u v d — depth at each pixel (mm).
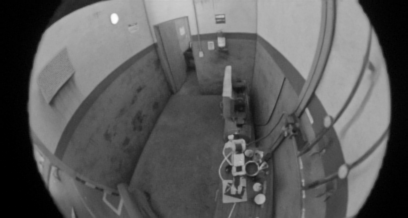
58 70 288
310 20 344
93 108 1003
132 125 1845
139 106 2044
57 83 308
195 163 1858
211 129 2350
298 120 624
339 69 239
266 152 1054
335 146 257
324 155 323
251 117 2446
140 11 1483
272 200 686
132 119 1849
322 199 204
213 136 2225
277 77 1077
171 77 3048
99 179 889
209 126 2410
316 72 409
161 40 2296
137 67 1871
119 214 969
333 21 161
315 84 433
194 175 1698
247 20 1639
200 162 1864
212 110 2732
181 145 2144
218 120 2499
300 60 592
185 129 2416
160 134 2374
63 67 354
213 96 3098
